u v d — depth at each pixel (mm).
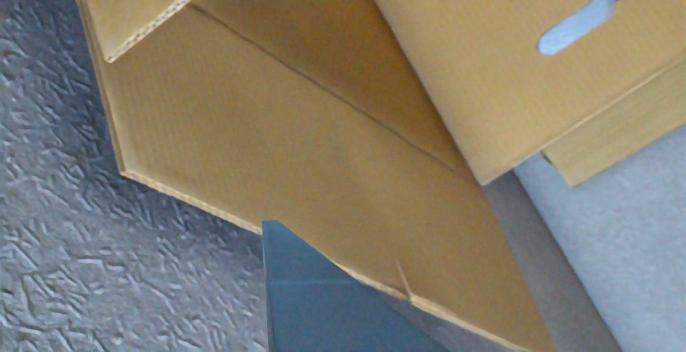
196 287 685
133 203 687
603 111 1589
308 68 965
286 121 859
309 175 835
